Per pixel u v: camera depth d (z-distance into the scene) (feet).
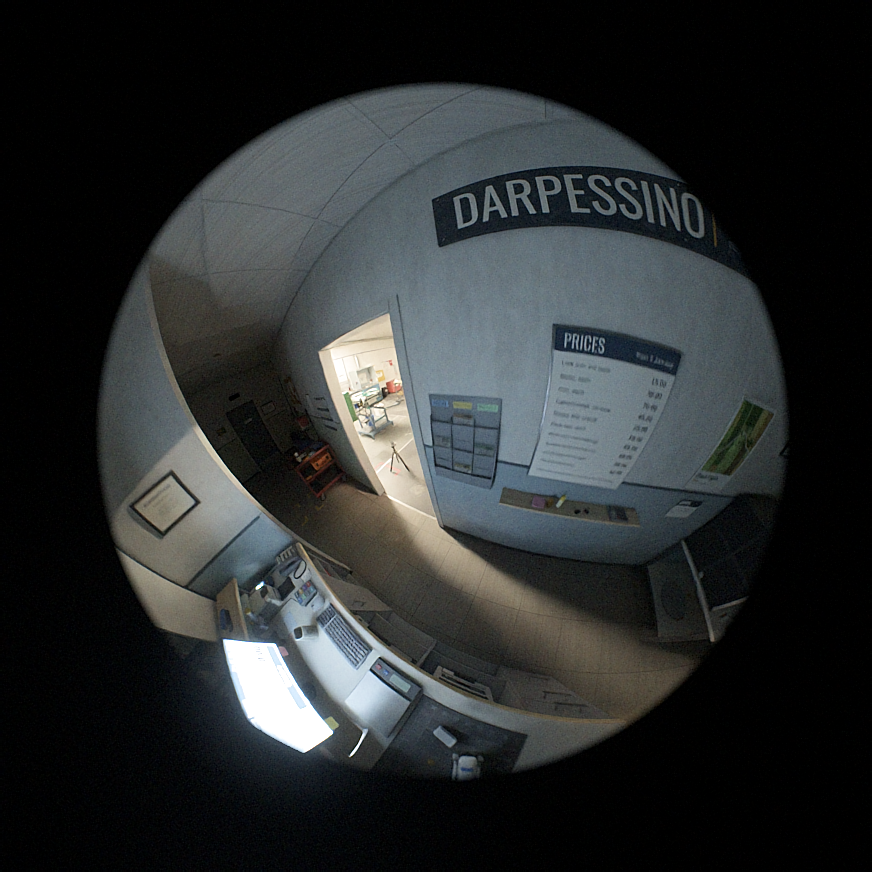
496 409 2.236
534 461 2.318
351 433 5.433
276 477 8.571
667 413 0.856
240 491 1.404
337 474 7.949
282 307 3.087
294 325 3.723
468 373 2.164
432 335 2.079
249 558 1.254
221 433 5.704
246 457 7.909
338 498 7.088
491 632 2.187
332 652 0.708
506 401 2.113
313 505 6.564
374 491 7.333
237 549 1.091
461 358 2.089
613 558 2.378
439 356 2.220
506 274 1.216
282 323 4.184
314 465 6.601
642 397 1.019
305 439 9.385
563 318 1.208
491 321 1.632
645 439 1.156
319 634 0.891
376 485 6.950
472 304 1.605
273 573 1.524
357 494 7.354
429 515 6.145
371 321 2.396
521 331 1.535
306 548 2.571
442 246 1.241
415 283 1.700
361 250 1.565
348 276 1.965
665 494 1.114
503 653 1.599
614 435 1.435
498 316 1.559
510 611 2.609
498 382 2.028
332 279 2.116
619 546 2.109
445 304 1.740
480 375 2.098
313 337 3.468
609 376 1.194
